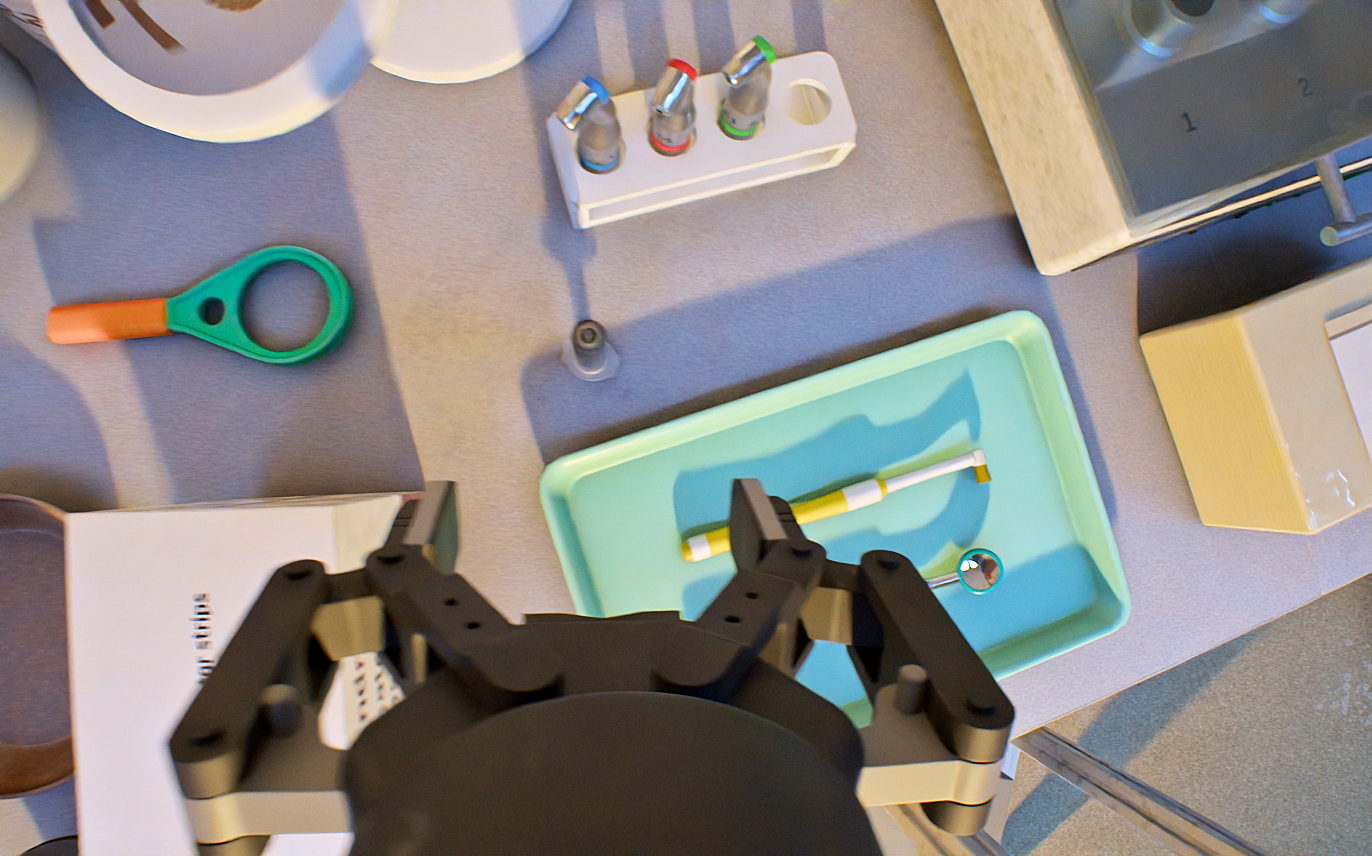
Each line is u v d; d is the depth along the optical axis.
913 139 0.447
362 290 0.413
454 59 0.409
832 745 0.125
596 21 0.433
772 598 0.154
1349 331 0.380
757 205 0.436
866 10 0.449
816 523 0.428
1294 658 1.431
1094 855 1.372
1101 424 0.449
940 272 0.444
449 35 0.407
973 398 0.440
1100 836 1.375
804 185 0.439
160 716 0.251
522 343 0.420
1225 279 0.462
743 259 0.433
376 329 0.413
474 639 0.137
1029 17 0.368
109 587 0.252
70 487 0.393
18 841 0.380
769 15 0.443
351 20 0.221
